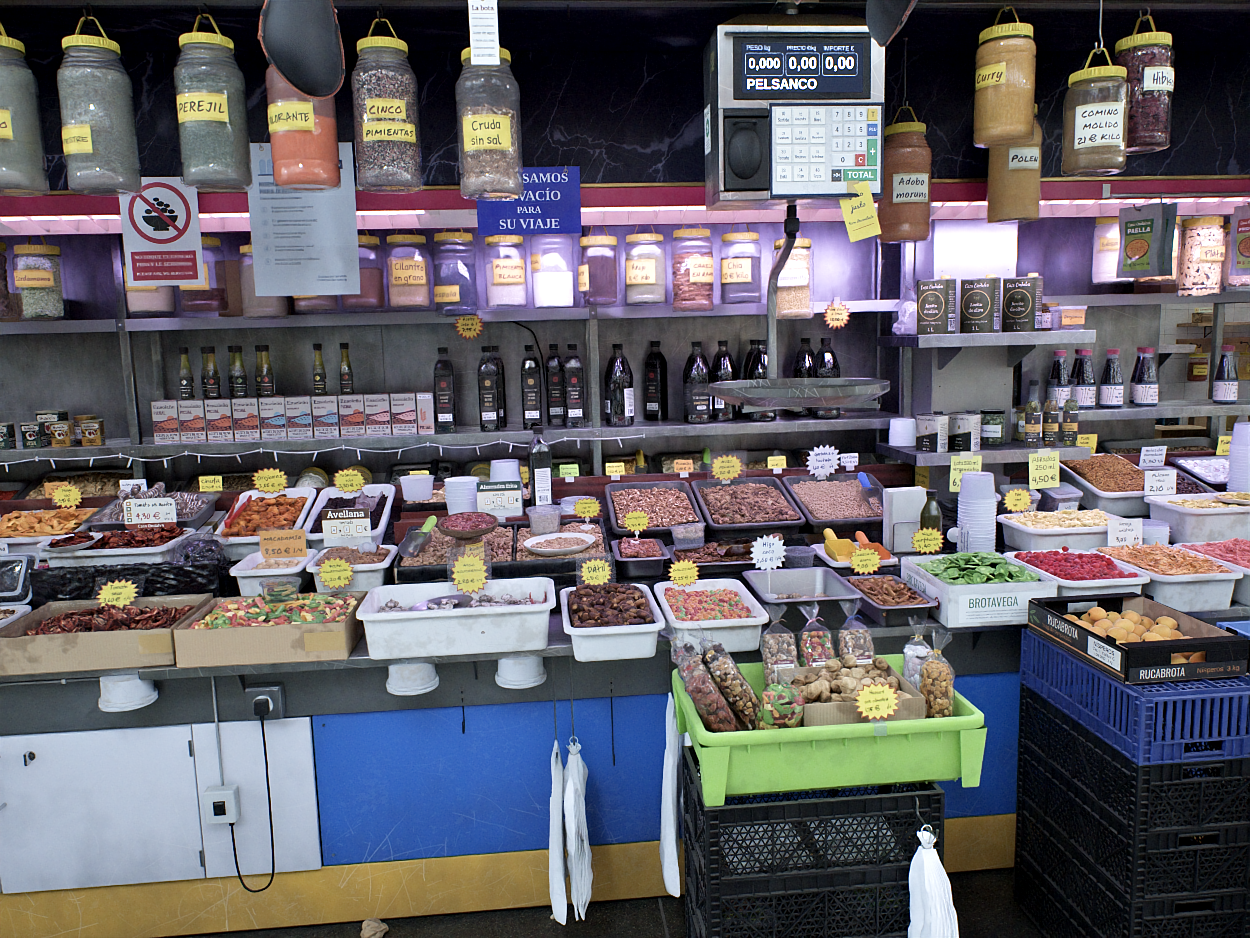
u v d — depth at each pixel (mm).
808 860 1952
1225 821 2061
